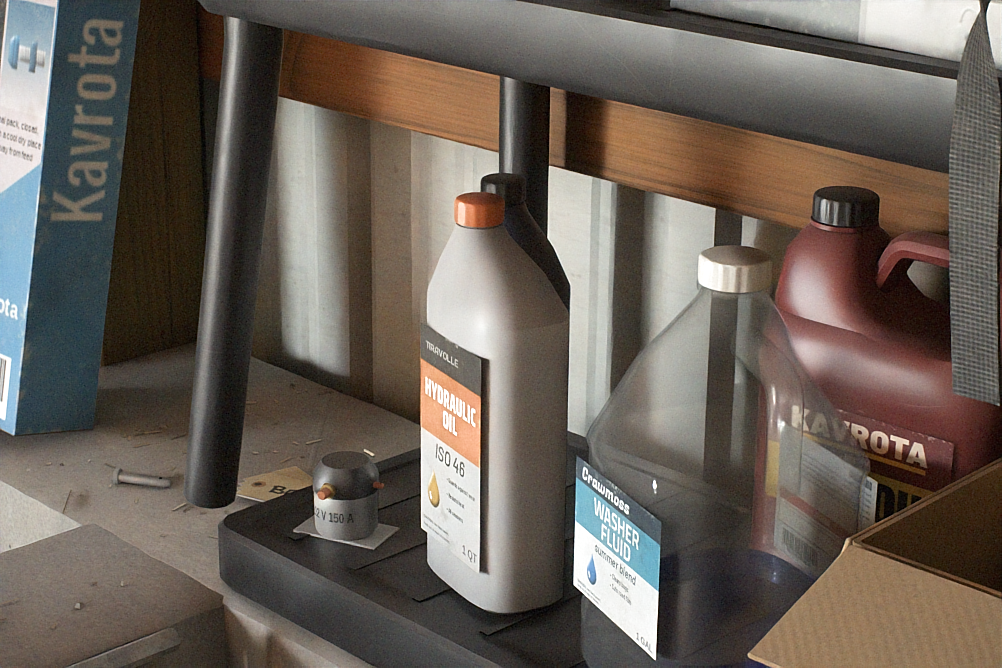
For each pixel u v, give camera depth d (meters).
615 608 1.236
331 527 1.478
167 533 1.615
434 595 1.401
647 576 1.190
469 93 1.710
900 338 1.287
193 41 1.968
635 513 1.194
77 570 1.551
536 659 1.315
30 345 1.753
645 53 1.086
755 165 1.500
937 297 1.453
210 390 1.499
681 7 1.107
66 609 1.488
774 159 1.485
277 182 2.001
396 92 1.779
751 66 1.035
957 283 0.970
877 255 1.323
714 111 1.060
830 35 1.029
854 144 1.000
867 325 1.300
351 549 1.472
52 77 1.704
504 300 1.308
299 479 1.709
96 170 1.759
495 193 1.471
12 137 1.747
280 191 1.999
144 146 1.957
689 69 1.066
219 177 1.424
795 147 1.469
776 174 1.487
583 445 1.663
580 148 1.629
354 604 1.396
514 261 1.331
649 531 1.180
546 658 1.317
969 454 1.258
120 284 1.977
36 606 1.492
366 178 1.921
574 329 1.736
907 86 0.968
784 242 1.545
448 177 1.811
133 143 1.947
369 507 1.481
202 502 1.544
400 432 1.828
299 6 1.293
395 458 1.632
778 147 1.480
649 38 1.081
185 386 1.936
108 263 1.792
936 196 1.389
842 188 1.347
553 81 1.145
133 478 1.700
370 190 1.925
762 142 1.490
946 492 1.158
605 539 1.237
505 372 1.308
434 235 1.843
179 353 2.026
